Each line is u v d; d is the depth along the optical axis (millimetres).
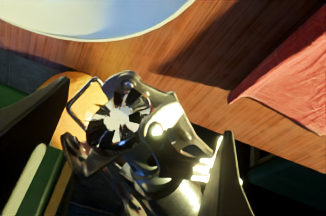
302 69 336
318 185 1152
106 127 137
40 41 381
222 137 142
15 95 864
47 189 833
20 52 403
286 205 1909
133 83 149
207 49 342
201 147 171
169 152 132
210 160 150
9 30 376
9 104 853
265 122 421
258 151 1265
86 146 152
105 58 383
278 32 309
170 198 151
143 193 155
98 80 157
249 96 382
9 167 123
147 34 341
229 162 124
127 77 148
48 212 830
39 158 144
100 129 138
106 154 132
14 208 138
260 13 296
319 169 487
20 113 121
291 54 299
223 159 125
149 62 374
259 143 462
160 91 151
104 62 389
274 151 471
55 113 143
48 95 133
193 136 166
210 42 334
